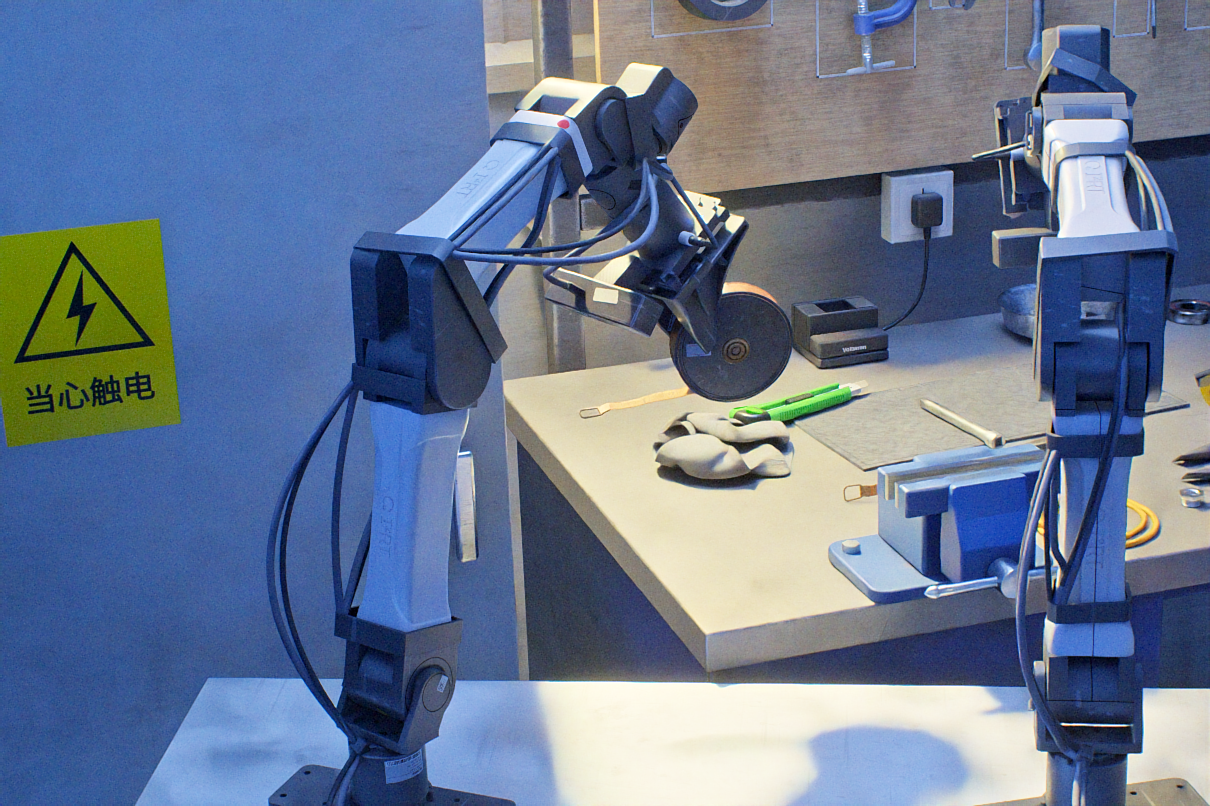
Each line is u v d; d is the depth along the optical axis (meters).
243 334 2.137
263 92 2.071
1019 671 2.235
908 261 3.033
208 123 2.064
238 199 2.095
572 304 1.963
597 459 2.486
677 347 2.020
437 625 1.816
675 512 2.337
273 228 2.113
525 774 1.920
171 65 2.038
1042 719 1.717
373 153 2.120
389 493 1.791
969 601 2.143
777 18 2.674
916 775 1.894
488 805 1.853
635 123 1.865
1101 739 1.780
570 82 1.872
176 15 2.025
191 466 2.162
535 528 2.719
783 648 2.096
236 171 2.086
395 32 2.090
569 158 1.821
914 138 2.778
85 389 2.106
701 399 2.655
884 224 2.824
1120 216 1.715
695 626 2.092
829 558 2.203
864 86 2.735
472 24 2.110
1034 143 1.872
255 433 2.171
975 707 2.003
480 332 1.765
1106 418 1.702
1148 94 2.858
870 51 2.683
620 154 1.869
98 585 2.171
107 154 2.045
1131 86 2.847
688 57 2.655
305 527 2.217
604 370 2.765
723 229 1.980
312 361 2.166
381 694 1.815
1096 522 1.725
